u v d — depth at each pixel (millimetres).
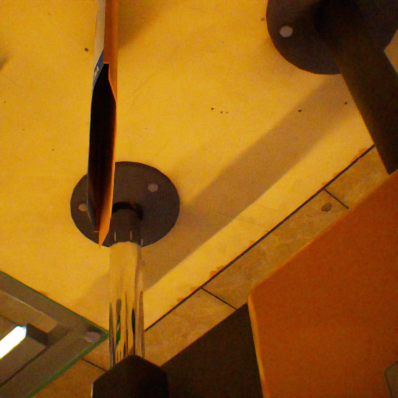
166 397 414
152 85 507
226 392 383
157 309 629
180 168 547
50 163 540
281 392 275
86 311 627
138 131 527
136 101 513
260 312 312
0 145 529
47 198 557
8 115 515
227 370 398
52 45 487
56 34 482
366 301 268
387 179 296
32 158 537
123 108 516
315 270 300
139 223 541
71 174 546
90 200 360
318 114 525
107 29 330
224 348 418
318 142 539
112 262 505
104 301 621
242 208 570
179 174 550
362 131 535
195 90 510
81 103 513
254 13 479
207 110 520
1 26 477
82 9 473
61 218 569
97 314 630
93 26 480
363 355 254
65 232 577
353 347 260
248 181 556
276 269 320
